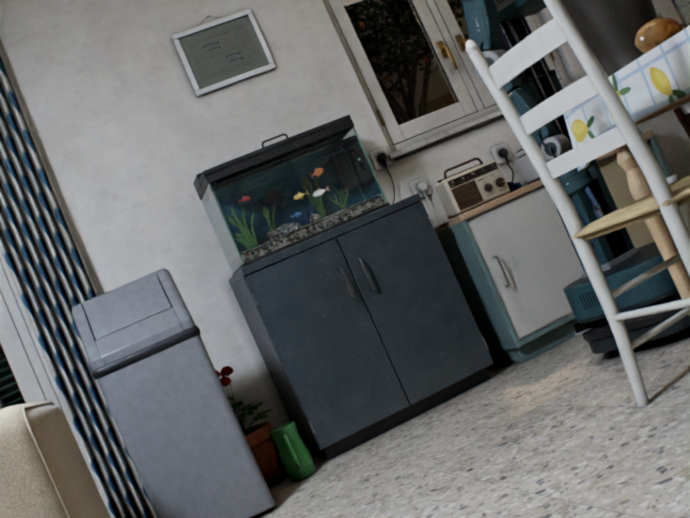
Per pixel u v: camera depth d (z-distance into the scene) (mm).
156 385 2762
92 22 3636
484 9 2653
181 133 3658
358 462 2988
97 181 3546
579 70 4163
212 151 3678
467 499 2009
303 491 2901
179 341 2790
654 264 2562
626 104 2182
